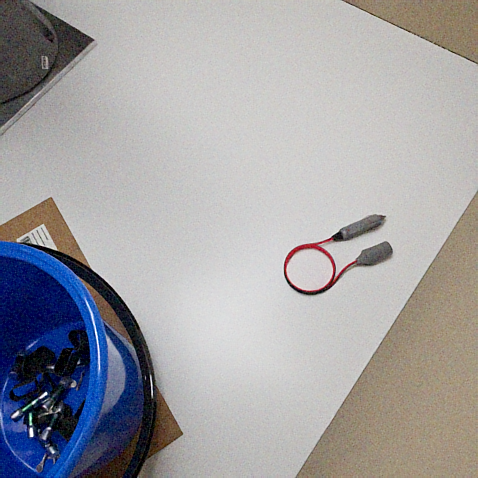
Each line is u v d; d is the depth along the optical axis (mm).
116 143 823
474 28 794
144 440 558
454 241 617
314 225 743
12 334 641
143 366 619
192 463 623
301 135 807
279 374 659
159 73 877
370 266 712
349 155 787
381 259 715
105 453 533
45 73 868
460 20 798
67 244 750
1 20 773
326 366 660
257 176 782
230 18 918
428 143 787
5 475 572
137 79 874
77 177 801
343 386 648
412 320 521
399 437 272
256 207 760
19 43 812
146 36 913
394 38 876
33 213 775
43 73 865
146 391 604
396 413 316
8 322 615
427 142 788
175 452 629
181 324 695
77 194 789
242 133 816
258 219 752
